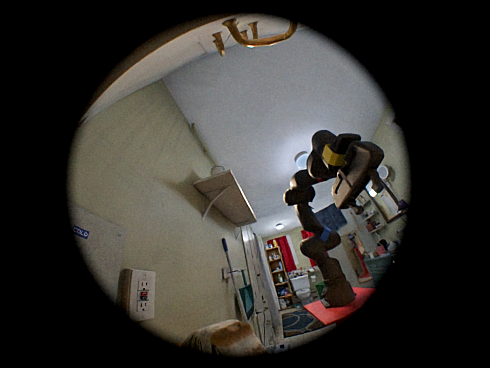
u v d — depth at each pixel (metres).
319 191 2.132
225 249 0.790
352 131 1.140
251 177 1.516
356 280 1.517
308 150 1.298
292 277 2.971
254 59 0.615
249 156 1.253
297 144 1.213
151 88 0.495
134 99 0.376
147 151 0.411
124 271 0.207
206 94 0.750
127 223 0.267
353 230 1.879
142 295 0.197
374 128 1.118
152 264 0.292
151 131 0.454
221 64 0.618
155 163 0.441
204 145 0.997
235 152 1.187
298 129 1.072
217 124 0.939
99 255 0.164
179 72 0.608
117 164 0.279
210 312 0.420
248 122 0.965
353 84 0.735
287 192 0.776
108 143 0.258
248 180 1.552
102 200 0.217
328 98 0.846
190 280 0.408
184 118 0.828
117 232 0.222
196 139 0.958
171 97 0.695
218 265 0.662
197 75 0.645
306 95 0.825
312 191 0.738
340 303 0.384
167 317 0.246
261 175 1.516
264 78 0.715
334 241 0.571
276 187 1.778
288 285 2.788
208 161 1.098
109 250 0.189
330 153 0.304
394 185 1.076
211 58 0.582
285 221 3.119
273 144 1.176
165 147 0.530
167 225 0.410
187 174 0.669
